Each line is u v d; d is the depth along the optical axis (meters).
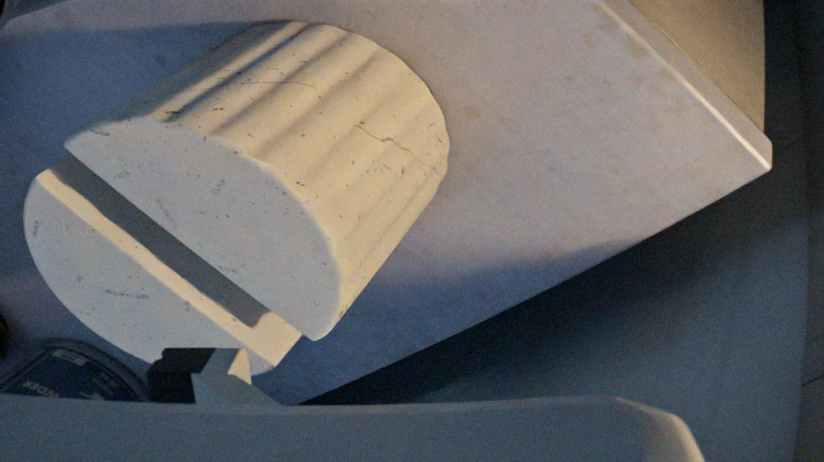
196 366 0.159
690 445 0.100
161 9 0.451
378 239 0.354
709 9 0.484
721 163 0.385
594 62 0.386
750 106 0.417
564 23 0.383
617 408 0.112
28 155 0.534
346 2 0.414
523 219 0.433
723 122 0.377
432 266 0.465
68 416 0.116
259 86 0.355
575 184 0.415
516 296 0.456
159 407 0.121
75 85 0.494
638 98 0.386
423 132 0.398
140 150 0.331
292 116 0.344
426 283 0.471
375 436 0.109
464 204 0.441
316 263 0.326
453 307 0.473
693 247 0.488
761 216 0.458
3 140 0.537
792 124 0.532
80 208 0.362
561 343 0.499
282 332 0.375
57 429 0.111
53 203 0.362
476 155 0.427
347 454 0.104
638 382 0.397
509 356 0.534
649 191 0.404
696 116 0.380
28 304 0.607
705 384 0.354
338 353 0.518
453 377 0.564
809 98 0.524
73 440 0.108
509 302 0.459
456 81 0.413
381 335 0.500
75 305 0.389
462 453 0.103
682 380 0.371
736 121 0.385
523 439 0.105
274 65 0.372
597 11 0.375
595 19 0.377
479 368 0.548
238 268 0.341
